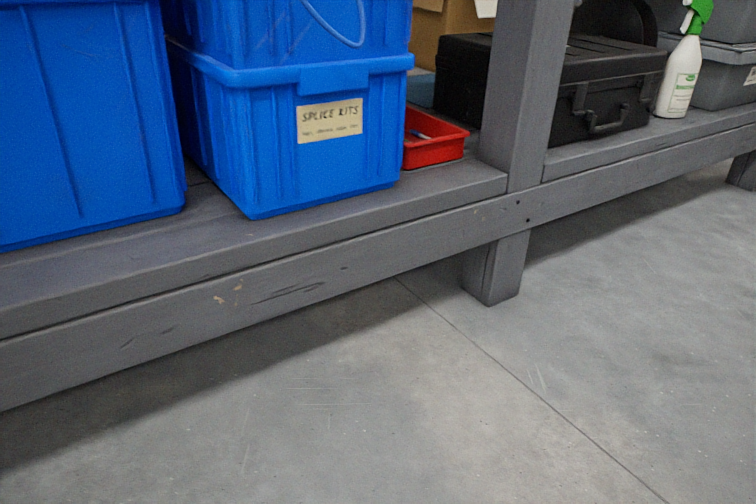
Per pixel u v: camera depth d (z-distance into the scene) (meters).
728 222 1.476
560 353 0.965
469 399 0.858
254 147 0.675
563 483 0.730
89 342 0.607
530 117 0.890
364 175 0.797
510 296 1.101
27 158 0.597
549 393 0.877
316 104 0.698
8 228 0.617
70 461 0.721
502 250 1.012
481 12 2.625
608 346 0.988
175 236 0.685
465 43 1.093
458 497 0.704
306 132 0.708
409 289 1.119
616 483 0.733
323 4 0.642
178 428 0.779
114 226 0.695
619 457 0.771
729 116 1.348
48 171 0.616
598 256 1.276
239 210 0.760
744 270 1.252
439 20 2.810
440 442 0.781
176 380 0.862
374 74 0.730
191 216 0.736
